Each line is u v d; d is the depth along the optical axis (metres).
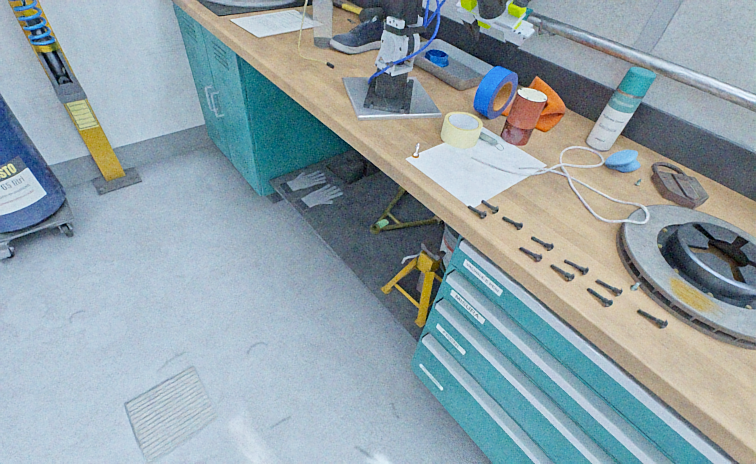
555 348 0.748
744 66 0.828
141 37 1.767
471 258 0.792
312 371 1.414
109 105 1.857
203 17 1.392
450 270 0.915
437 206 0.787
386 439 1.275
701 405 0.523
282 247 1.822
